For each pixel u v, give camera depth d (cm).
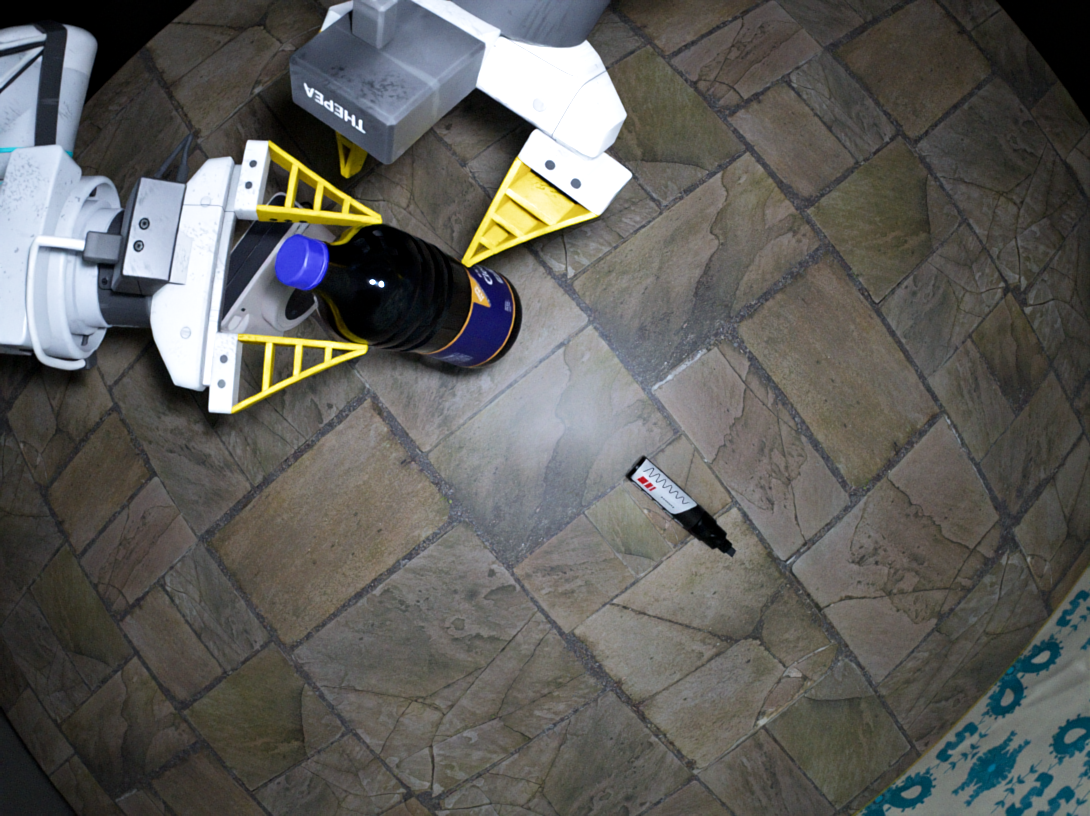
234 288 54.3
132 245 22.5
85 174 66.8
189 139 31.3
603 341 66.2
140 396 65.8
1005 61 67.8
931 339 66.3
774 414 66.0
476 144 66.8
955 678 65.0
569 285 66.3
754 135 67.0
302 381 65.9
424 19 17.9
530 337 66.2
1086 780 38.0
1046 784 43.0
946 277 66.6
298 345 32.7
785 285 66.4
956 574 65.4
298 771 64.5
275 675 64.9
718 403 66.0
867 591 65.4
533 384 66.0
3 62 25.5
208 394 65.9
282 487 65.6
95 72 160.0
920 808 56.3
